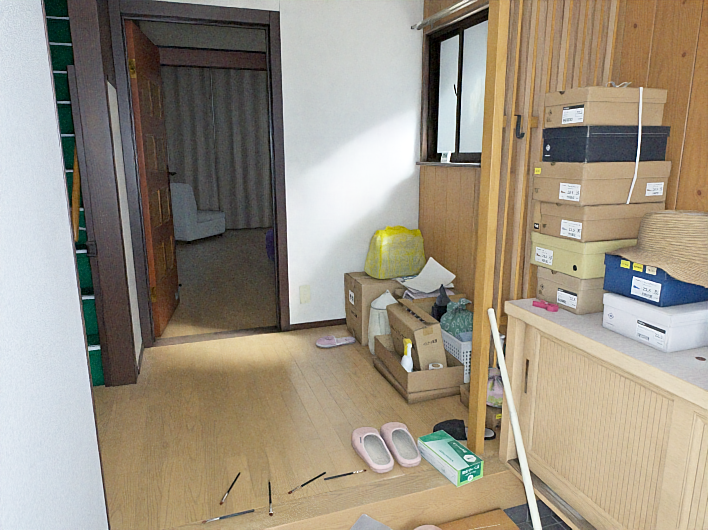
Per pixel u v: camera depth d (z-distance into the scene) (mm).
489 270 1776
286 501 1686
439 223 3177
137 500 1693
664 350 1313
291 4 2902
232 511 1639
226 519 1603
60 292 886
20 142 724
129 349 2509
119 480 1797
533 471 1782
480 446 1928
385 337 2793
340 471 1843
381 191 3320
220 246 6317
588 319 1581
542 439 1737
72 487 862
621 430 1409
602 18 1729
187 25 5067
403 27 3144
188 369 2719
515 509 1926
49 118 907
